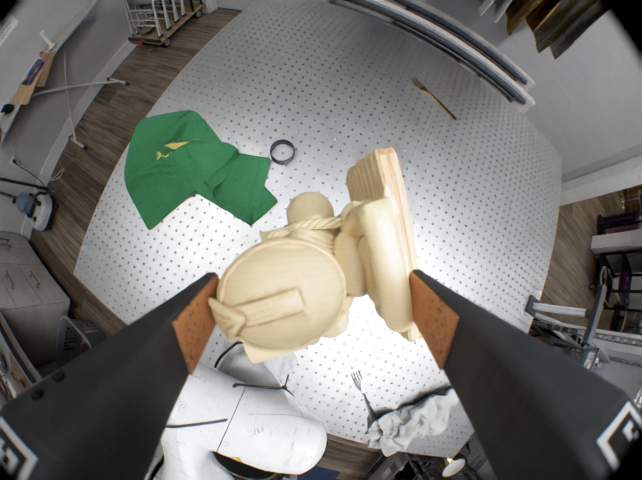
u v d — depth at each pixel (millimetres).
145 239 617
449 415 615
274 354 146
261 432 238
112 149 1458
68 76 1053
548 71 751
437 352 68
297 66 672
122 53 1446
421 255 645
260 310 67
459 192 664
